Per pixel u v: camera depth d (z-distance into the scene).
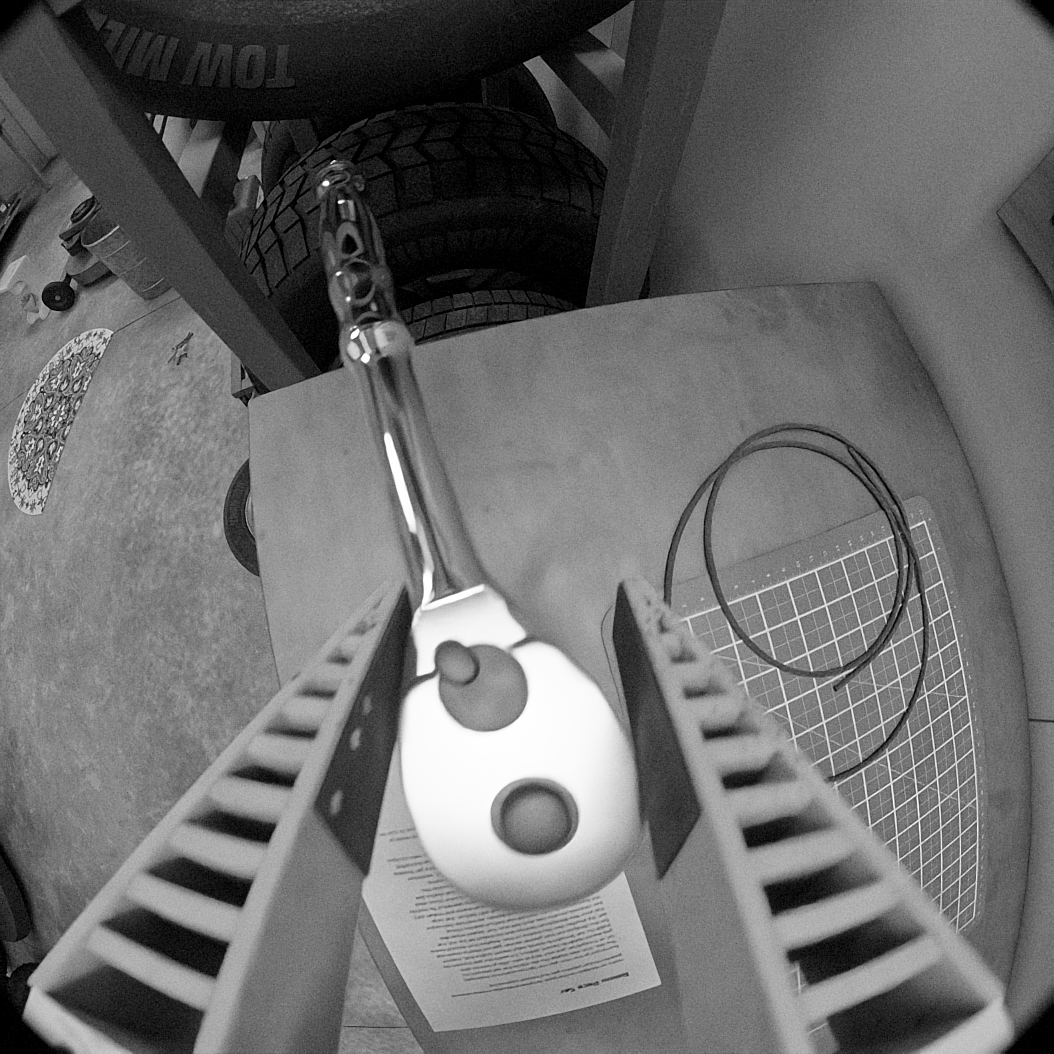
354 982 0.852
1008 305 0.215
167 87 0.169
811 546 0.278
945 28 0.124
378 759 0.064
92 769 0.974
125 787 0.971
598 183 0.540
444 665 0.074
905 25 0.154
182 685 1.074
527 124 0.495
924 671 0.250
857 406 0.310
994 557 0.279
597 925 0.218
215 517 1.203
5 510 1.197
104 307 1.447
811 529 0.284
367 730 0.061
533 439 0.297
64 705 1.022
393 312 0.102
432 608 0.081
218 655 1.102
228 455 1.252
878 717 0.248
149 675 1.075
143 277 1.304
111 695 1.048
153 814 0.958
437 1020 0.193
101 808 0.939
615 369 0.311
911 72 0.184
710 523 0.280
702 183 0.567
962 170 0.198
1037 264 0.165
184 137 1.495
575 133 0.928
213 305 0.271
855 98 0.256
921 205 0.257
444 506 0.088
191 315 1.402
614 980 0.205
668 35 0.162
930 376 0.325
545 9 0.208
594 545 0.280
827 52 0.248
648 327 0.321
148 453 1.256
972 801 0.223
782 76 0.320
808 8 0.227
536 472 0.292
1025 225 0.160
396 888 0.223
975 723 0.241
